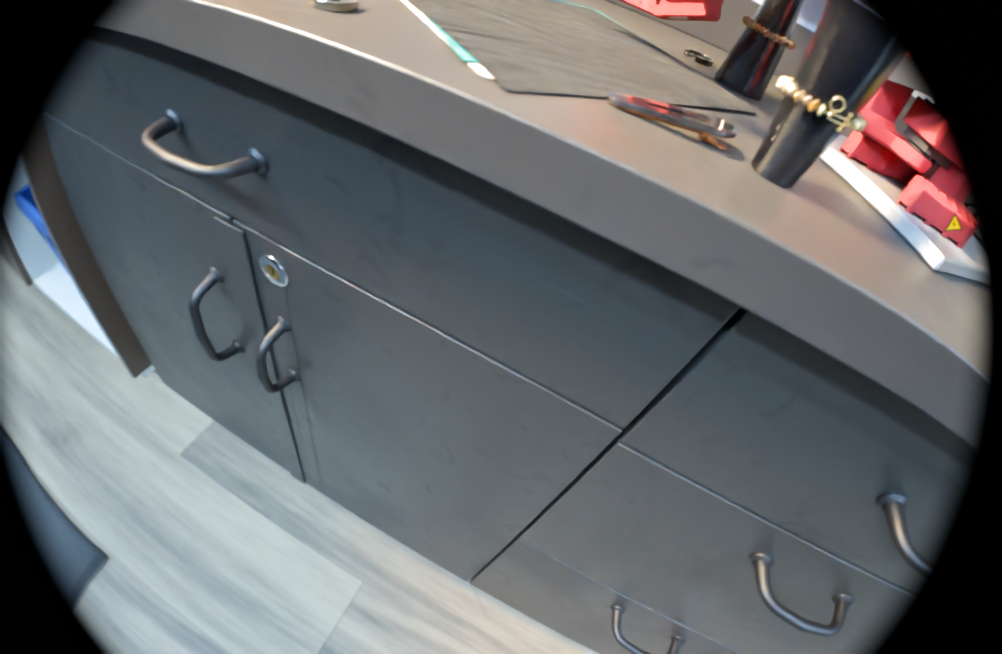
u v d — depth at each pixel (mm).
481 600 845
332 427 572
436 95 188
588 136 182
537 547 531
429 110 194
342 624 761
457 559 709
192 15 212
